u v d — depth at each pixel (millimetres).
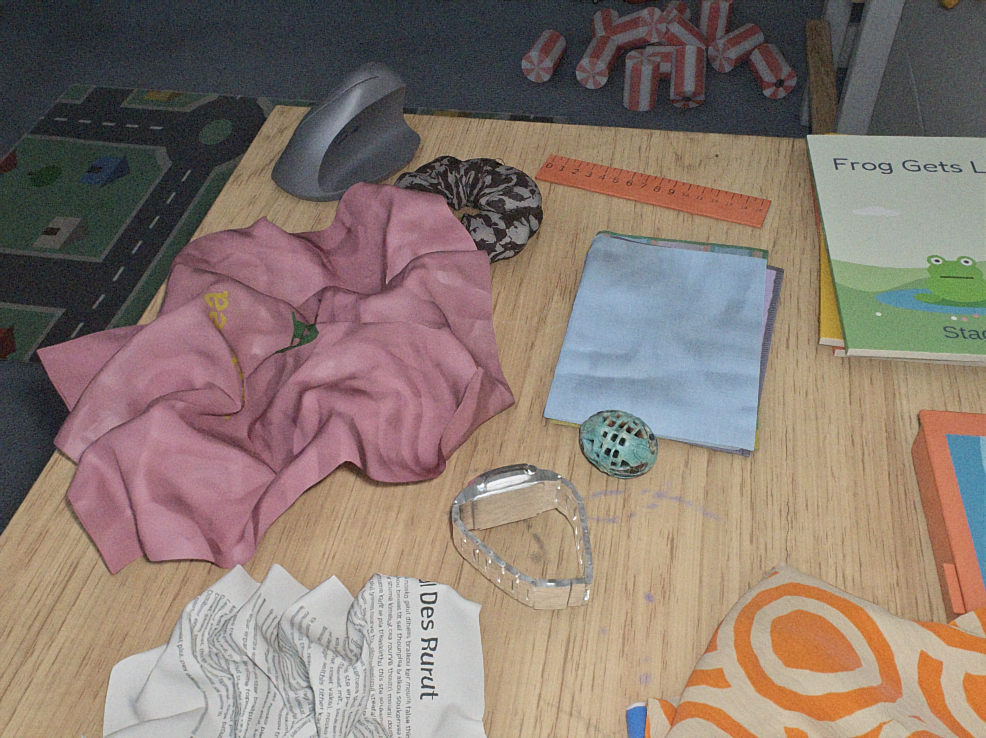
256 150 707
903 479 476
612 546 457
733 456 491
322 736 376
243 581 433
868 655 384
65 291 1607
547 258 607
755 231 616
